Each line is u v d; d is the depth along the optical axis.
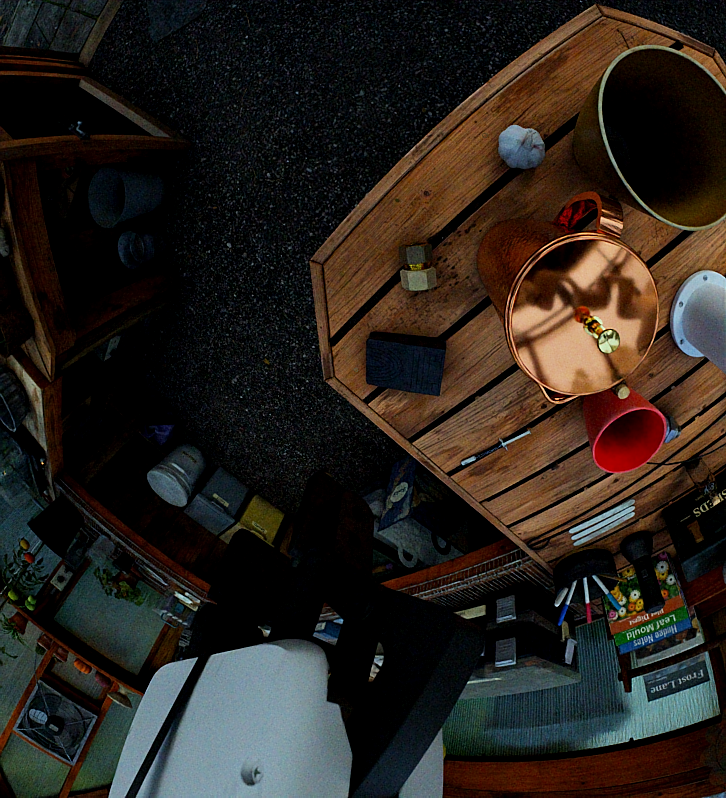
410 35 0.637
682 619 0.439
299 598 0.077
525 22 0.515
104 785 0.642
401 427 0.514
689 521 0.423
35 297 0.602
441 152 0.293
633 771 0.316
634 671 0.492
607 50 0.162
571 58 0.185
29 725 0.616
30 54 0.420
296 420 1.645
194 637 0.100
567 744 0.546
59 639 0.955
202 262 1.264
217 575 0.123
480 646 0.053
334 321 0.439
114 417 2.059
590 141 0.166
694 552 0.378
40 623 0.955
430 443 0.520
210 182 1.054
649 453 0.338
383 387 0.481
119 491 1.841
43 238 0.581
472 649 0.051
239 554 0.134
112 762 0.777
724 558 0.362
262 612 0.122
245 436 1.793
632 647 0.503
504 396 0.446
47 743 0.598
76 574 1.331
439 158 0.298
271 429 1.719
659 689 0.467
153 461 2.059
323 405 1.553
